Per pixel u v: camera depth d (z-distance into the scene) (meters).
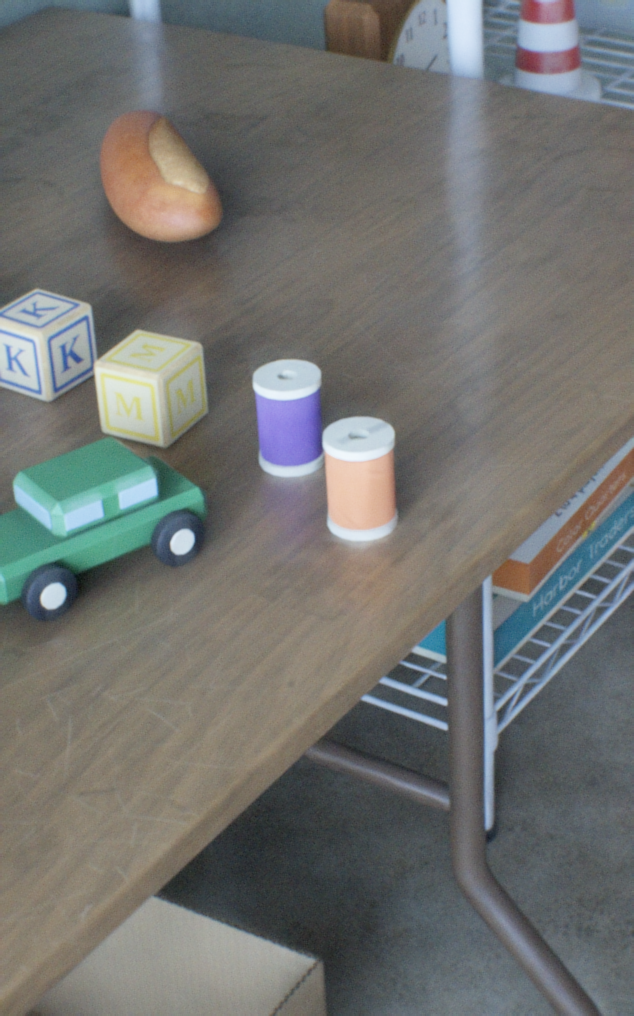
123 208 1.225
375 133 1.367
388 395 1.065
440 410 1.049
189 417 1.042
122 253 1.230
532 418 1.037
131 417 1.032
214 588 0.926
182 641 0.893
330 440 0.939
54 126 1.413
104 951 1.658
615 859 1.891
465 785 1.387
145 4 1.694
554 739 2.045
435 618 0.917
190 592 0.924
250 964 1.563
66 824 0.794
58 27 1.593
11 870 0.773
